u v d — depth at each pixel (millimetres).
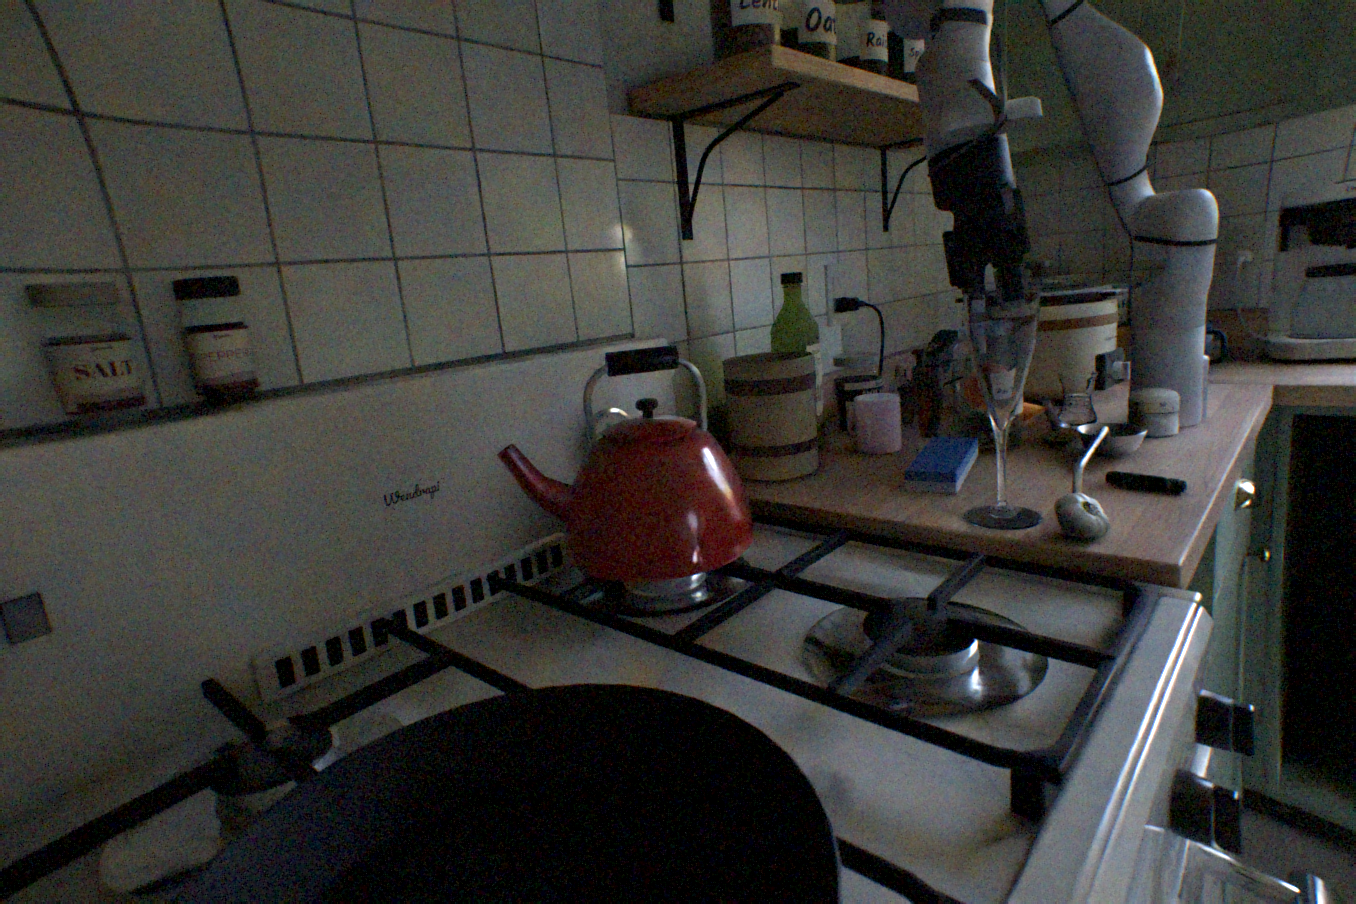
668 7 1009
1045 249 2067
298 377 685
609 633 663
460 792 401
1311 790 1454
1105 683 465
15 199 541
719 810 374
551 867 348
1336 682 1769
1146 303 1061
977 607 644
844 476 977
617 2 950
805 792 323
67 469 511
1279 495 1336
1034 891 345
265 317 659
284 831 342
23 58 545
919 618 591
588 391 715
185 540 561
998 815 409
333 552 643
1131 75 936
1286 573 1485
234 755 471
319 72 680
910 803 424
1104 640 577
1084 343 1247
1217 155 1779
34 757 508
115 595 531
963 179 701
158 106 593
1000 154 699
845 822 415
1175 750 485
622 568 673
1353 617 1798
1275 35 1451
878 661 524
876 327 1519
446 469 721
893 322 1574
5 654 496
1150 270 1915
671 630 658
